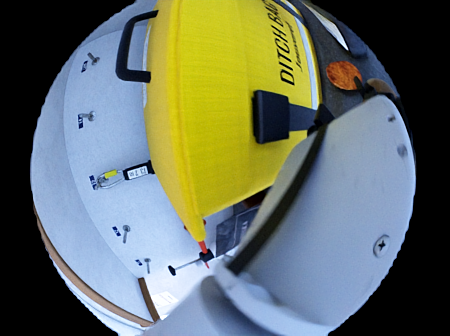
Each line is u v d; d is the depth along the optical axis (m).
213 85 0.069
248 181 0.109
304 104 0.146
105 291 0.134
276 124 0.108
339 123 0.054
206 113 0.073
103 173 0.250
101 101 0.216
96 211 0.271
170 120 0.070
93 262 0.166
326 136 0.060
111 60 0.182
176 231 0.449
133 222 0.351
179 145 0.075
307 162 0.055
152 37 0.084
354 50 0.060
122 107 0.259
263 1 0.056
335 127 0.056
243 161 0.100
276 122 0.108
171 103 0.066
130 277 0.326
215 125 0.079
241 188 0.107
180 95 0.062
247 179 0.108
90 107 0.201
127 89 0.249
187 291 0.580
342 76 0.115
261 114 0.096
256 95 0.092
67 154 0.186
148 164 0.305
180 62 0.054
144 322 0.169
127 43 0.068
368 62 0.060
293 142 0.149
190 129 0.071
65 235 0.107
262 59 0.090
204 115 0.073
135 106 0.279
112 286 0.179
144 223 0.373
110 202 0.297
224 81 0.072
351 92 0.130
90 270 0.134
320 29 0.098
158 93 0.082
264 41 0.084
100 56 0.151
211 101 0.072
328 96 0.174
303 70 0.129
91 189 0.254
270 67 0.097
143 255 0.389
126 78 0.090
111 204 0.300
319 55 0.143
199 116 0.072
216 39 0.057
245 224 0.231
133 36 0.180
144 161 0.336
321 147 0.058
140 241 0.375
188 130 0.071
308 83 0.143
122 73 0.083
